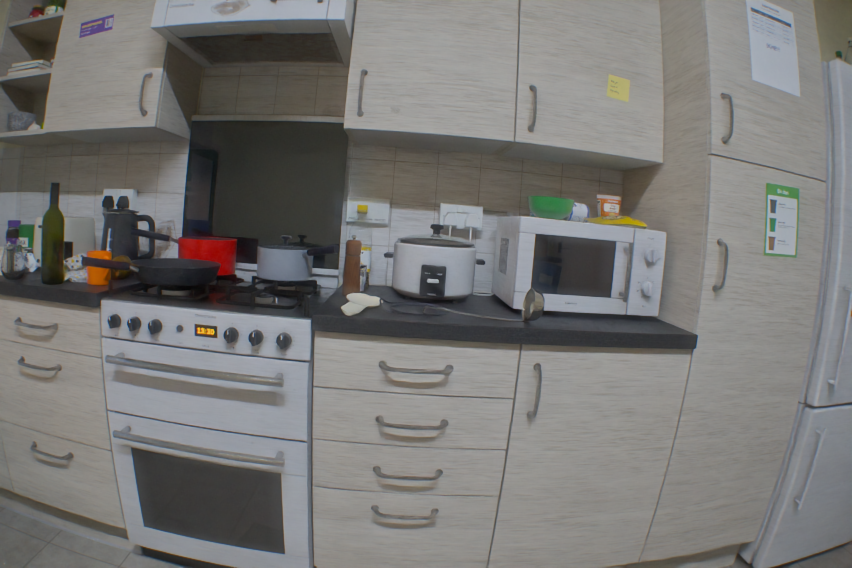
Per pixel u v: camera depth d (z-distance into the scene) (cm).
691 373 123.0
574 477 125.0
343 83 170.7
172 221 174.0
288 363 118.8
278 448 121.0
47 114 137.9
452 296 148.5
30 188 170.6
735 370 123.4
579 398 122.7
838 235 115.6
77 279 127.4
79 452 121.6
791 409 125.6
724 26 113.5
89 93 137.9
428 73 140.7
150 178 172.2
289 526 123.4
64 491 123.0
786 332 122.9
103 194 168.3
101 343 119.0
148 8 135.6
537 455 124.0
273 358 121.7
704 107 119.1
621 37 140.4
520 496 125.1
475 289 179.1
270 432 120.5
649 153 144.4
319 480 123.3
